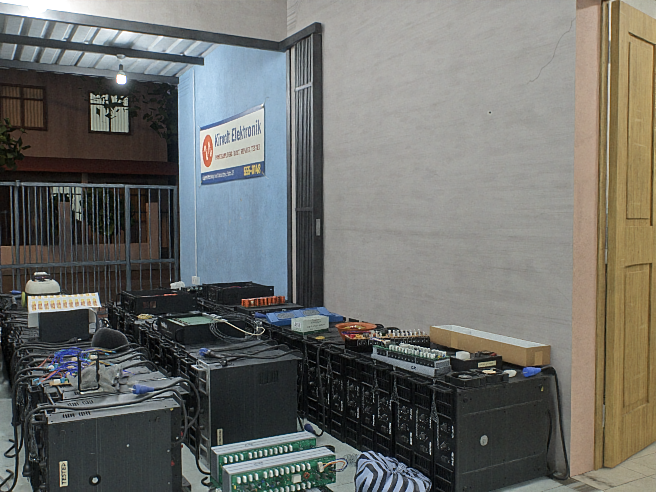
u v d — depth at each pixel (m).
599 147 3.015
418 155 3.938
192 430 3.330
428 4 3.817
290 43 5.232
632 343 3.224
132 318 4.703
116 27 4.781
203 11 5.096
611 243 3.055
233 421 3.155
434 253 3.830
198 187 7.583
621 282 3.096
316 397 3.763
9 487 2.894
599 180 3.020
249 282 5.935
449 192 3.698
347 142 4.653
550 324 3.086
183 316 4.139
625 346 3.167
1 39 6.289
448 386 2.716
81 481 2.347
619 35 2.997
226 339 3.846
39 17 4.526
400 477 2.588
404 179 4.068
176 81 8.105
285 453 2.681
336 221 4.818
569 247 2.978
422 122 3.896
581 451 3.042
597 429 3.073
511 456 2.851
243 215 6.399
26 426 2.350
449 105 3.678
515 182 3.257
